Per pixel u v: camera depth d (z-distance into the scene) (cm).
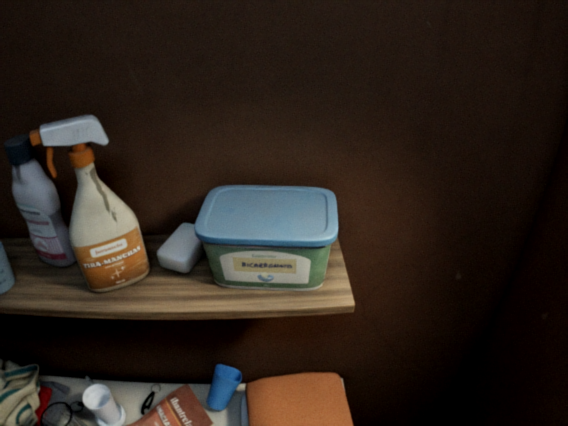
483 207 70.4
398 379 101.6
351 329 86.9
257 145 60.7
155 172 62.0
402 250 74.7
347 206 68.1
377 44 53.0
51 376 91.6
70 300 54.3
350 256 74.5
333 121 59.3
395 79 56.1
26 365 91.2
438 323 88.7
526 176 67.2
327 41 52.5
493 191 68.5
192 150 60.4
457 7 50.1
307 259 53.0
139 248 56.0
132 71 52.6
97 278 53.9
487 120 60.5
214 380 85.0
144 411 86.1
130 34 49.6
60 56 49.9
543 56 54.3
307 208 56.8
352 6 49.9
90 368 91.7
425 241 73.9
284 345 88.5
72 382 90.9
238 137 59.8
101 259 52.6
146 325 82.3
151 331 83.5
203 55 52.4
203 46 51.7
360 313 84.0
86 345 86.1
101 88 53.5
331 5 49.7
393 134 61.1
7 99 52.3
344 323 85.5
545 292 69.0
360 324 86.1
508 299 82.9
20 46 48.2
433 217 70.8
